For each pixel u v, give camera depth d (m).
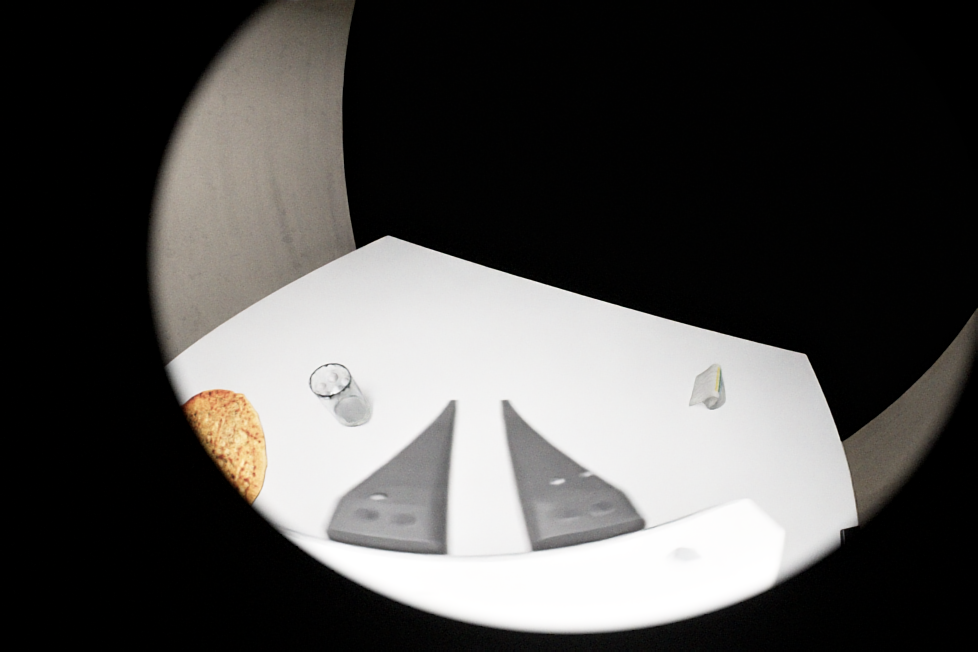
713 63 0.638
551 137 0.871
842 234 0.738
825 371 0.987
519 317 0.746
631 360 0.669
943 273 0.620
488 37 0.748
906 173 0.564
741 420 0.528
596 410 0.526
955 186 0.480
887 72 0.445
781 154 0.701
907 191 0.587
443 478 0.060
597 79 0.748
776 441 0.472
